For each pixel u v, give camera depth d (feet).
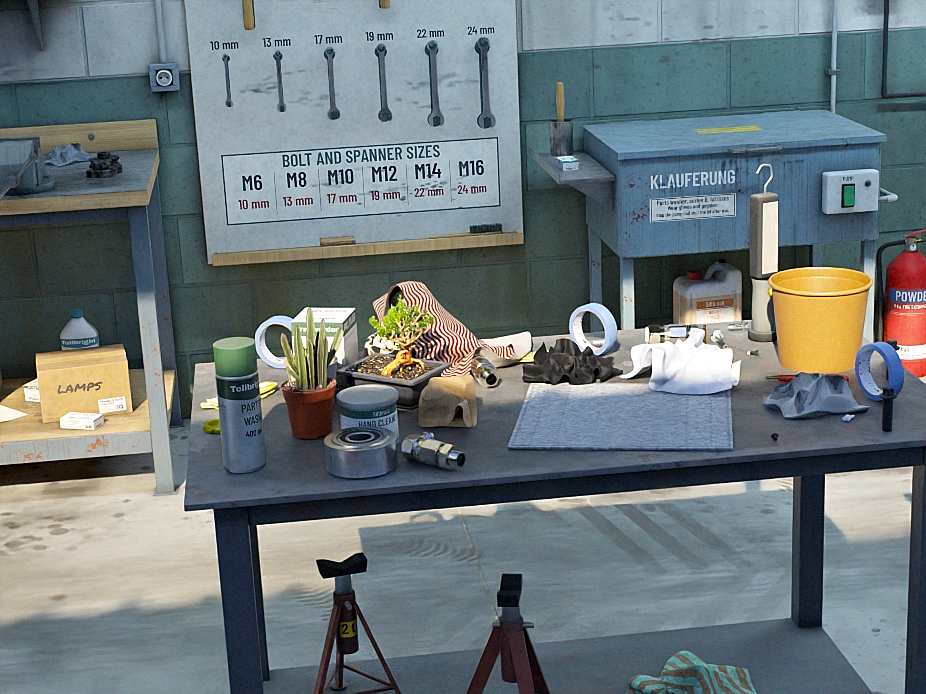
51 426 15.783
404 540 14.376
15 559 14.358
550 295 17.944
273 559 14.110
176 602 13.371
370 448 8.137
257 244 17.301
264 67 16.804
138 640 12.743
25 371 17.439
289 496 8.012
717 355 9.180
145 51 16.682
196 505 7.964
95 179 15.340
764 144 15.844
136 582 13.781
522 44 17.154
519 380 9.588
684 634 10.897
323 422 8.744
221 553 8.189
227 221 17.194
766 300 10.036
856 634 12.304
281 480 8.208
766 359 9.763
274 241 17.315
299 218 17.281
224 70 16.762
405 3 16.806
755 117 17.331
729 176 15.911
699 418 8.765
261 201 17.181
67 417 15.702
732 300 17.328
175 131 16.944
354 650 9.917
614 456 8.322
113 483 16.031
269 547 14.361
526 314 17.969
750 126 16.791
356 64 16.914
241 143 16.988
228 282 17.460
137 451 15.563
